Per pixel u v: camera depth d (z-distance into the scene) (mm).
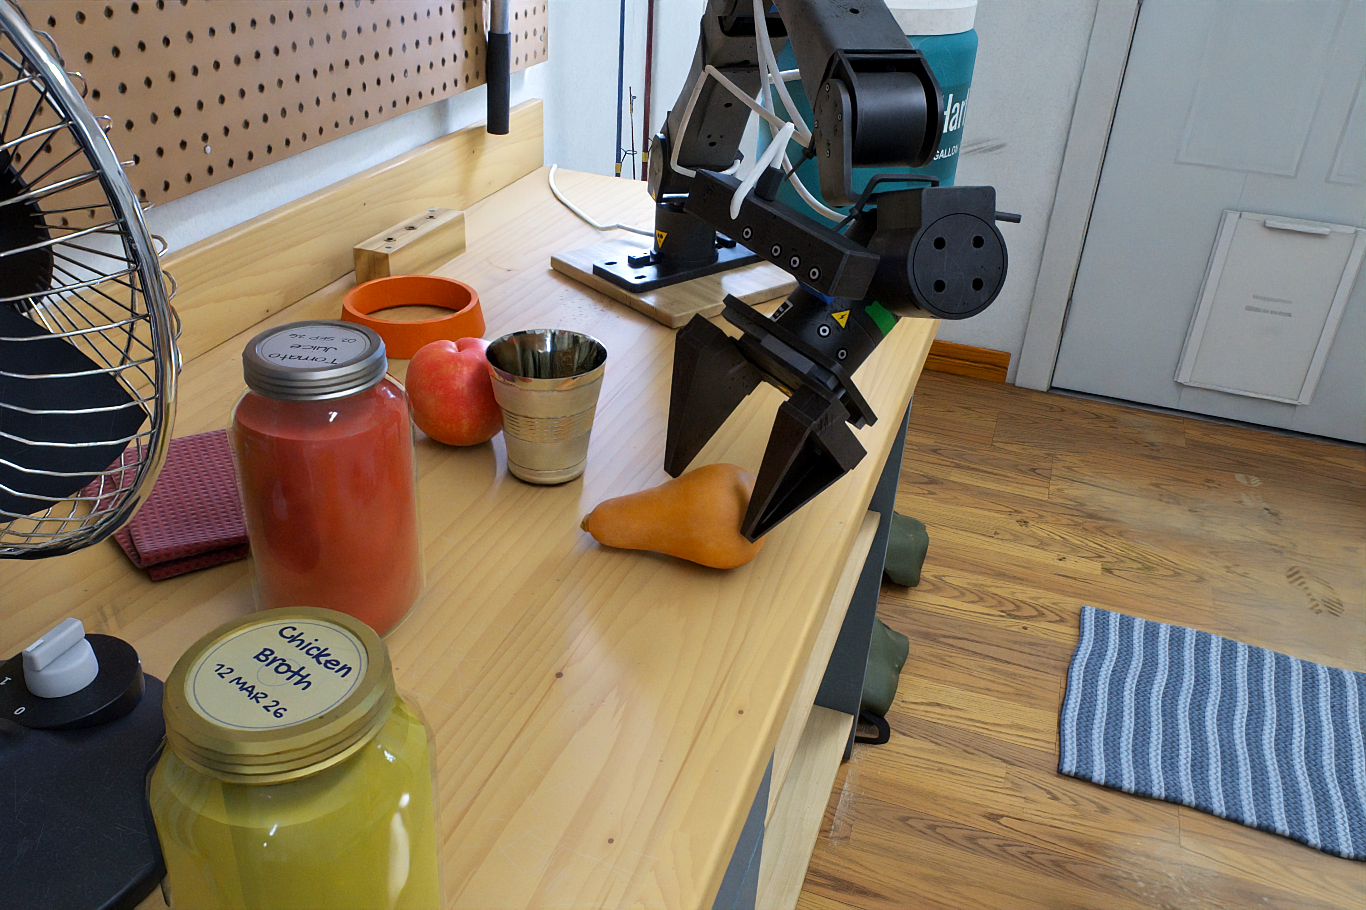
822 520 792
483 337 1035
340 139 1134
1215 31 2557
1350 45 2485
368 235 1173
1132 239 2820
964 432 2822
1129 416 2948
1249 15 2519
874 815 1712
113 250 885
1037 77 2724
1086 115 2709
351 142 1152
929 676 2001
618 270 1133
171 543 697
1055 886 1614
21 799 497
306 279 1089
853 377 1000
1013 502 2538
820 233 592
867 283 598
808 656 706
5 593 675
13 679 558
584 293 1142
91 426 445
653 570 729
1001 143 2819
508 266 1198
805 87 727
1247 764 1840
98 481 769
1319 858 1683
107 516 448
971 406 2953
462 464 834
